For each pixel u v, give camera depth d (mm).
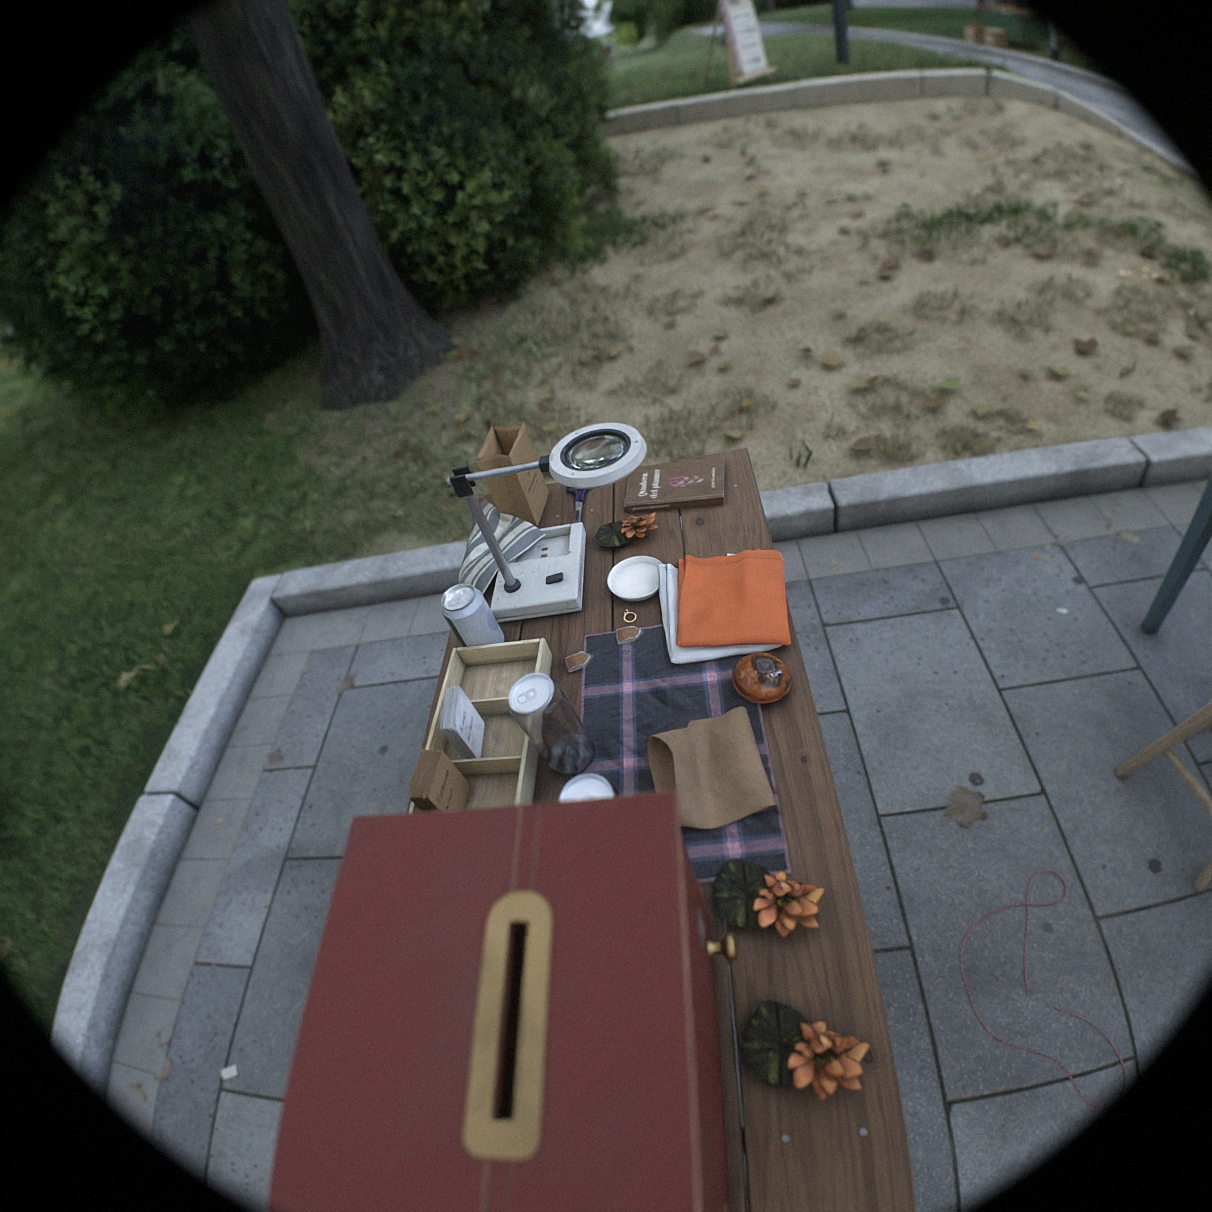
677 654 898
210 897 1649
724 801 741
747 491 1145
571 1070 342
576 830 449
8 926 1563
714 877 687
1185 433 1910
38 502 3491
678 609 963
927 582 1883
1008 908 1228
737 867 679
